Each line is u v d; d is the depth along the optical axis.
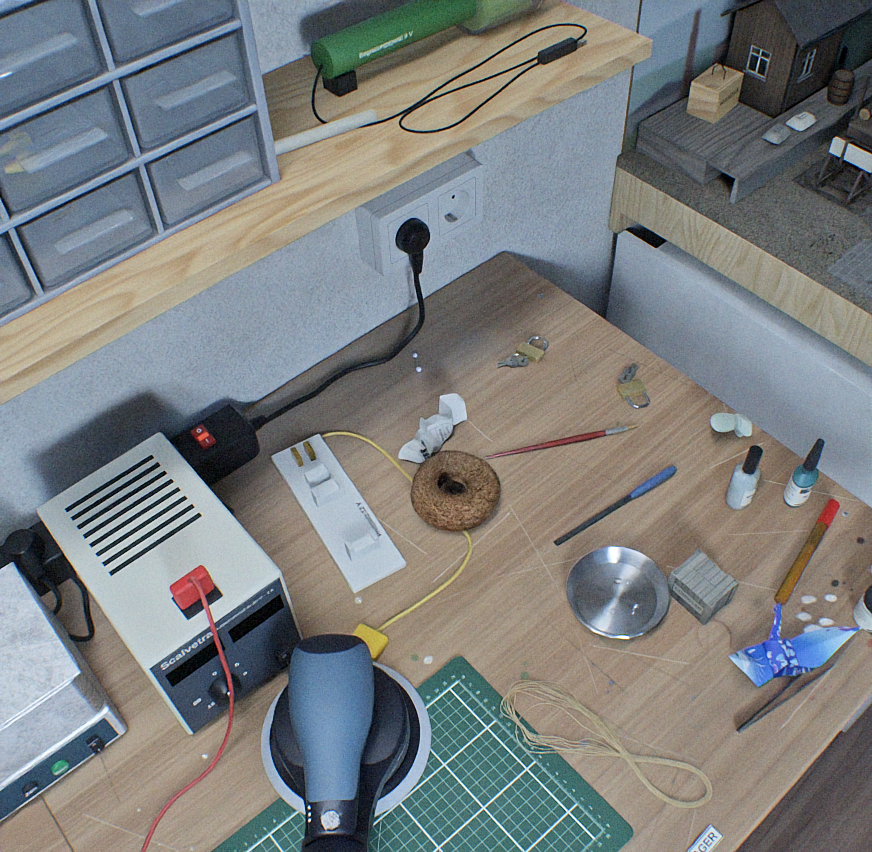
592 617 0.843
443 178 0.987
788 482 0.912
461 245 1.135
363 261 1.029
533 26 0.827
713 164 1.159
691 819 0.722
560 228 1.264
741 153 1.168
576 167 1.203
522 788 0.743
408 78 0.770
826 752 1.527
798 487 0.891
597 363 1.059
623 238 1.332
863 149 1.219
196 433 0.951
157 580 0.718
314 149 0.703
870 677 0.794
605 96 1.152
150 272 0.614
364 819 0.662
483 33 0.820
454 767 0.757
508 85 0.756
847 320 1.084
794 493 0.900
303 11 0.777
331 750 0.651
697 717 0.779
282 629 0.772
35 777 0.725
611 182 1.284
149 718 0.796
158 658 0.675
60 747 0.727
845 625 0.829
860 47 1.276
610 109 1.176
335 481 0.932
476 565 0.890
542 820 0.725
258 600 0.719
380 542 0.902
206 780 0.759
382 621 0.854
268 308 0.970
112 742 0.782
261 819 0.733
